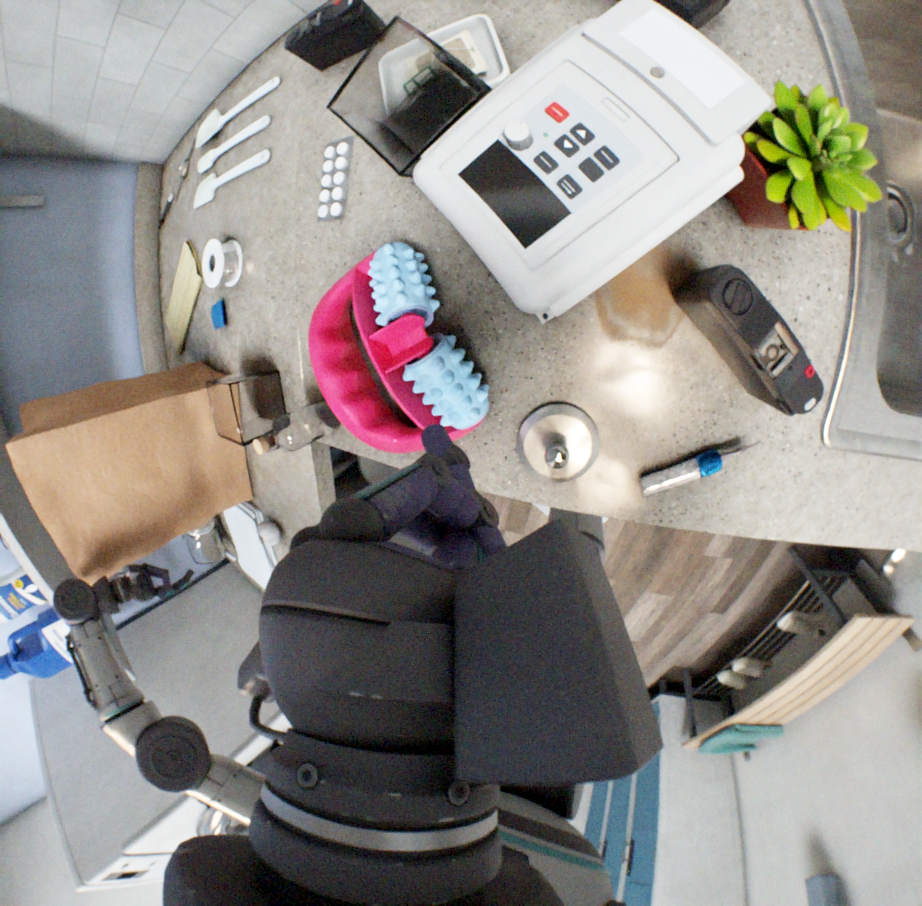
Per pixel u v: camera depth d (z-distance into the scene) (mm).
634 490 173
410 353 203
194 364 501
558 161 91
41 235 338
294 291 325
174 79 268
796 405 64
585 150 83
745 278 74
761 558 507
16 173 243
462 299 224
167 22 157
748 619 503
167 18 151
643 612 853
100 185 423
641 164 72
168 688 372
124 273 542
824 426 69
